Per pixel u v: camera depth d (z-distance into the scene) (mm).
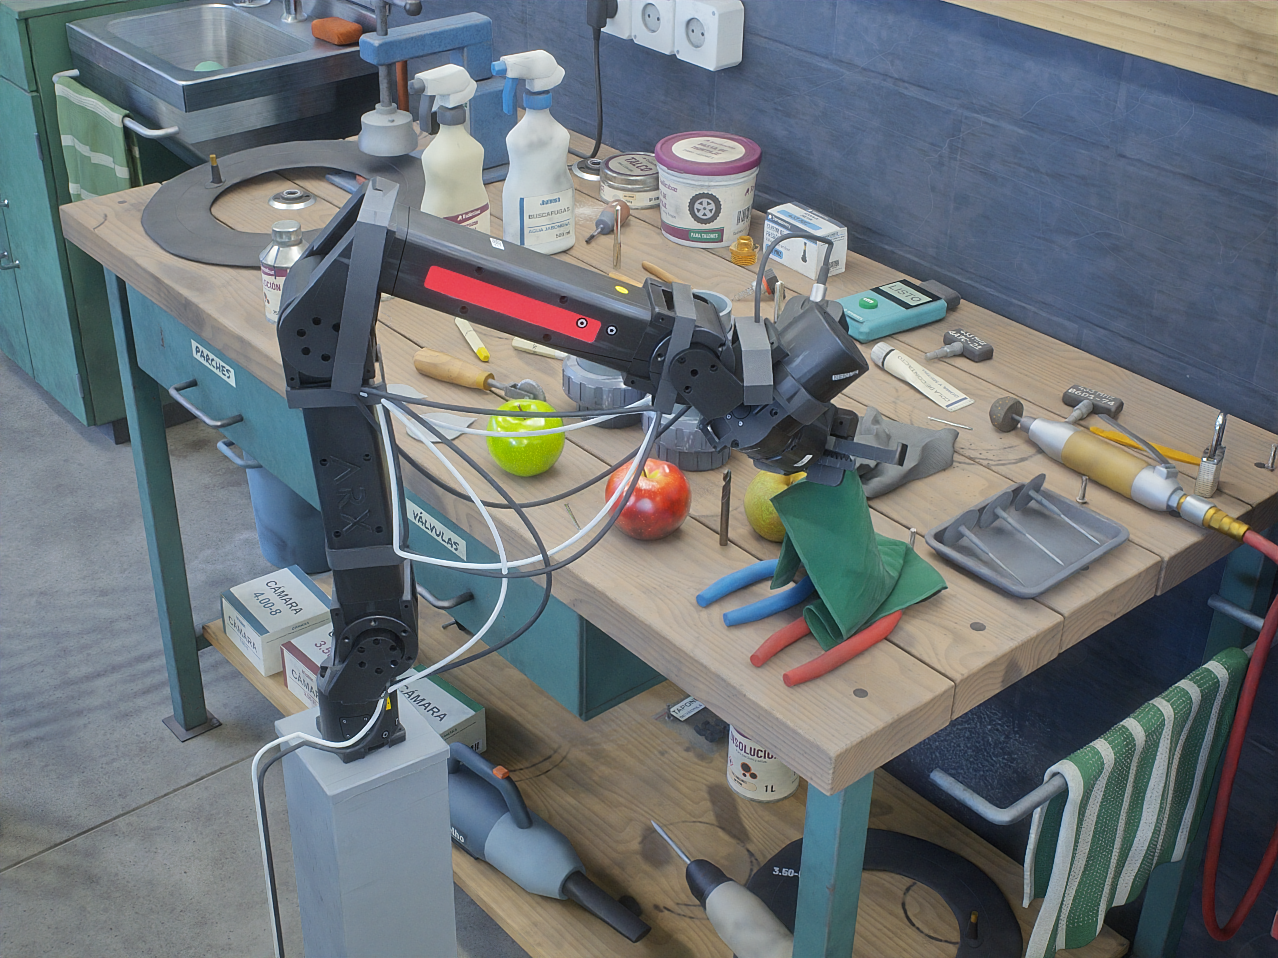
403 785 1297
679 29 2183
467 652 2515
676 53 2203
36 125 3019
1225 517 1527
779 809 2230
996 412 1696
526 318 1120
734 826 2200
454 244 1093
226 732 2638
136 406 2330
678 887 2103
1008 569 1476
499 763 2299
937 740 2320
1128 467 1587
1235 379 1759
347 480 1168
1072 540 1537
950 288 2029
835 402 1763
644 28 2234
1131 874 1589
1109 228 1821
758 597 1452
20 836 2429
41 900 2321
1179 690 1524
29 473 3307
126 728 2642
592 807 2227
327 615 2477
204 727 2641
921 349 1878
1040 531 1549
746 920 1744
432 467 1632
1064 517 1544
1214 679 1544
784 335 1172
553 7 2455
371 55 2155
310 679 2354
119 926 2282
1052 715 2130
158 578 2491
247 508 3210
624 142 2429
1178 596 1911
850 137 2077
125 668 2774
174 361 2171
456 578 1755
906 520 1564
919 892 2102
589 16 2267
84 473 3311
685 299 1154
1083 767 1431
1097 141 1797
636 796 2247
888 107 2012
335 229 1120
